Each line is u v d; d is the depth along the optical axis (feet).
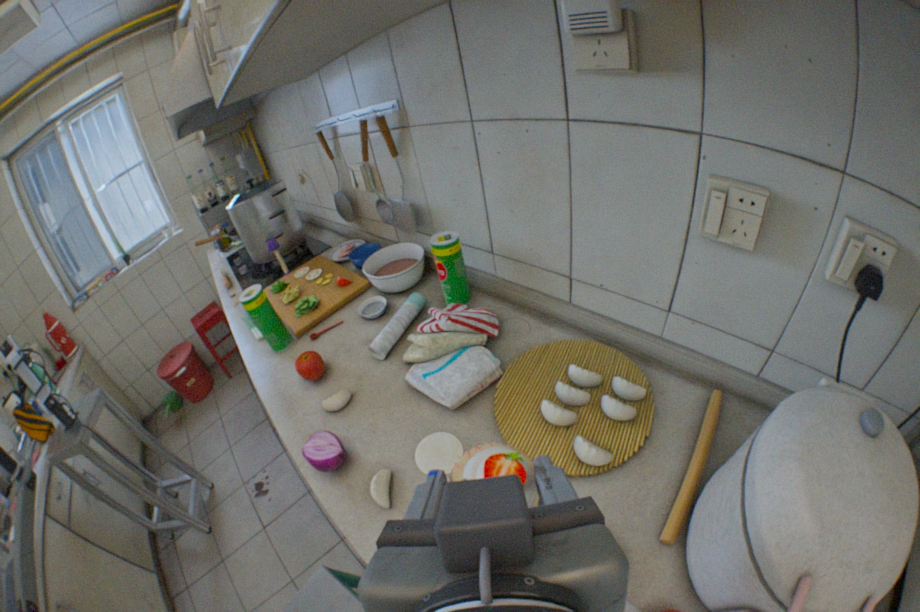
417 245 3.016
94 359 4.108
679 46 0.865
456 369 1.858
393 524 0.394
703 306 1.441
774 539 0.448
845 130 0.536
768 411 1.289
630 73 1.082
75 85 2.213
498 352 2.124
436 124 2.053
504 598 0.216
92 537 1.560
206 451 4.569
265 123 4.431
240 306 3.297
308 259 3.849
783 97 0.680
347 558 3.122
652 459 1.333
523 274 2.329
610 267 1.766
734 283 1.248
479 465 0.647
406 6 1.312
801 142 0.715
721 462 1.191
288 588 2.731
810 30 0.434
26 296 2.487
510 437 1.586
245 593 2.575
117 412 2.570
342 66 2.316
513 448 0.738
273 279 3.612
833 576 0.243
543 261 2.120
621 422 1.525
